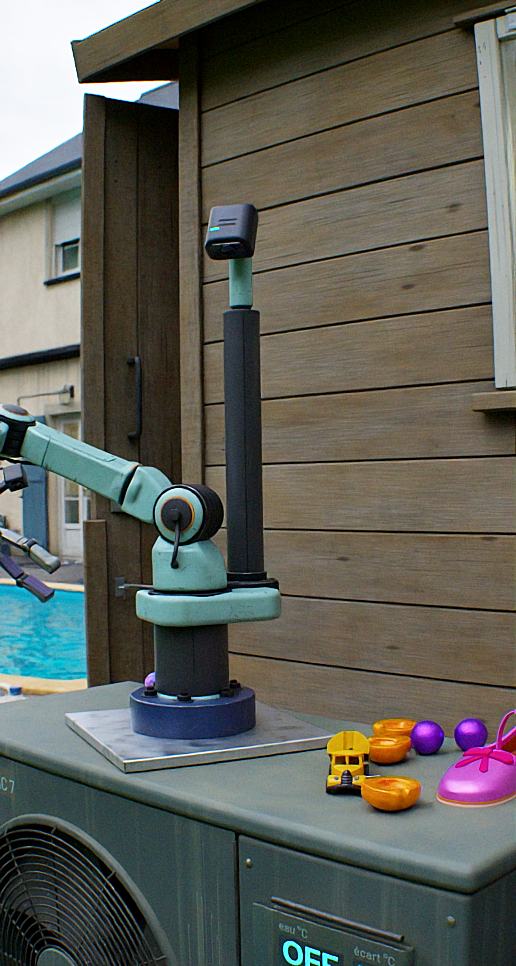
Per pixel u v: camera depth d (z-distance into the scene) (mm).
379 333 1750
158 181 2250
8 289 16287
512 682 1573
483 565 1611
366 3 1756
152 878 1174
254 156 1948
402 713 1720
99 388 2155
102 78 2174
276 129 1908
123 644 2187
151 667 2222
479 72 1570
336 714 1818
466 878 873
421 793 1108
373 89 1749
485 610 1616
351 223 1790
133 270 2215
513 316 1543
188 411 2059
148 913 1171
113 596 2177
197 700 1347
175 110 2275
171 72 2322
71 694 1692
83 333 2138
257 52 1942
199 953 1120
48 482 15492
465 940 878
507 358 1551
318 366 1843
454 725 1648
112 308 2187
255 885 1058
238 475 1456
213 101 2027
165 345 2255
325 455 1834
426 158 1677
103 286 2164
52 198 15528
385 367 1742
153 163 2244
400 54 1707
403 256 1713
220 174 2012
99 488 1413
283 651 1903
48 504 15496
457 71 1628
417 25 1681
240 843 1073
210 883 1106
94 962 1306
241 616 1367
